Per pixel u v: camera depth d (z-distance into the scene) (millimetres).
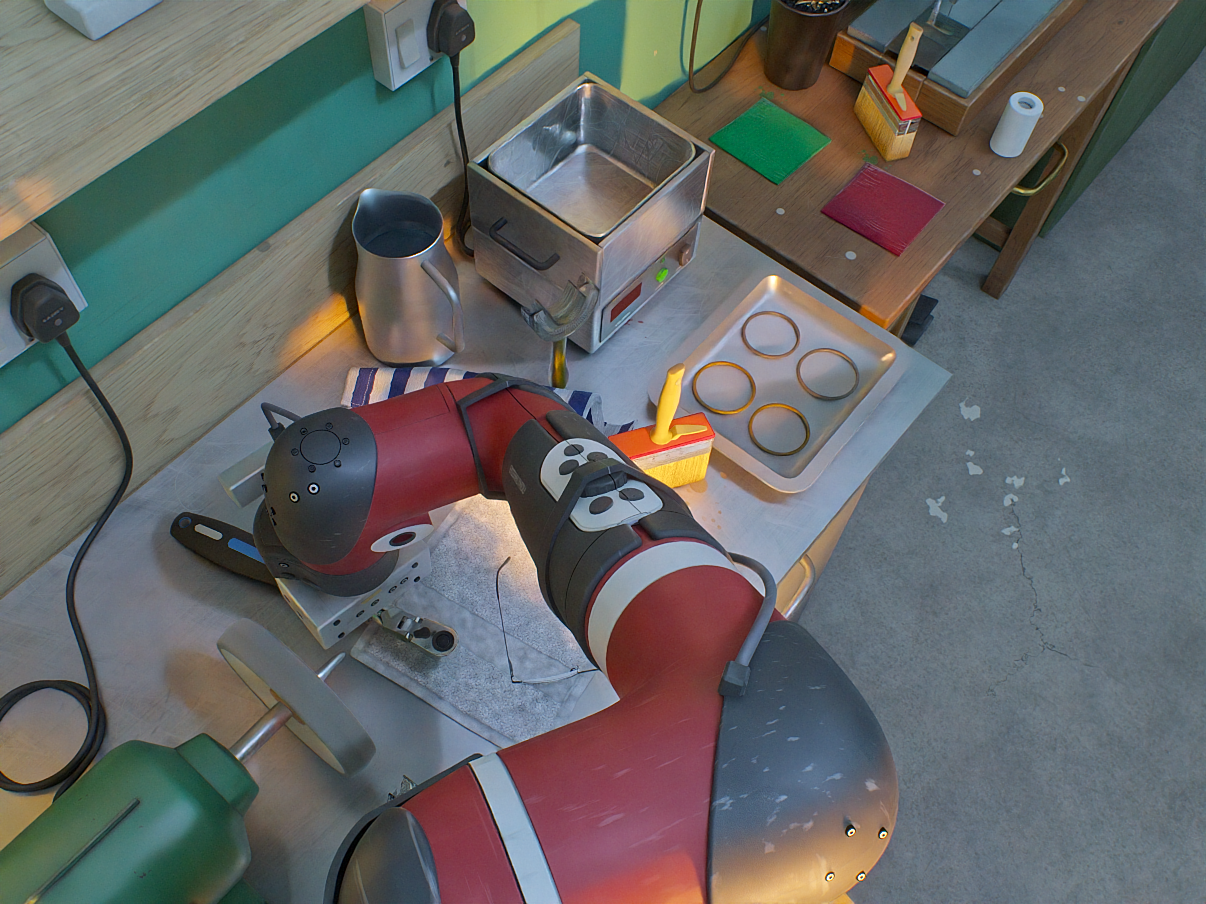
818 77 1570
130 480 1086
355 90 1042
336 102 1031
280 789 959
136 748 788
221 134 942
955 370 2274
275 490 752
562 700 1006
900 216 1447
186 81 636
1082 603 2020
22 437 941
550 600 631
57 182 608
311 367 1182
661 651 509
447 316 1137
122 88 635
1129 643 1985
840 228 1437
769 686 457
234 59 654
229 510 1092
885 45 1514
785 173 1477
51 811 767
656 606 535
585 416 1127
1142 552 2079
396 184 1143
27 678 998
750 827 424
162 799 757
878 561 2045
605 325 1169
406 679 1010
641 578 556
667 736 444
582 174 1219
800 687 459
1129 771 1867
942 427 2201
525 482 684
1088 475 2160
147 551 1066
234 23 667
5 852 754
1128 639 1989
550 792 429
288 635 1030
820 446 1149
